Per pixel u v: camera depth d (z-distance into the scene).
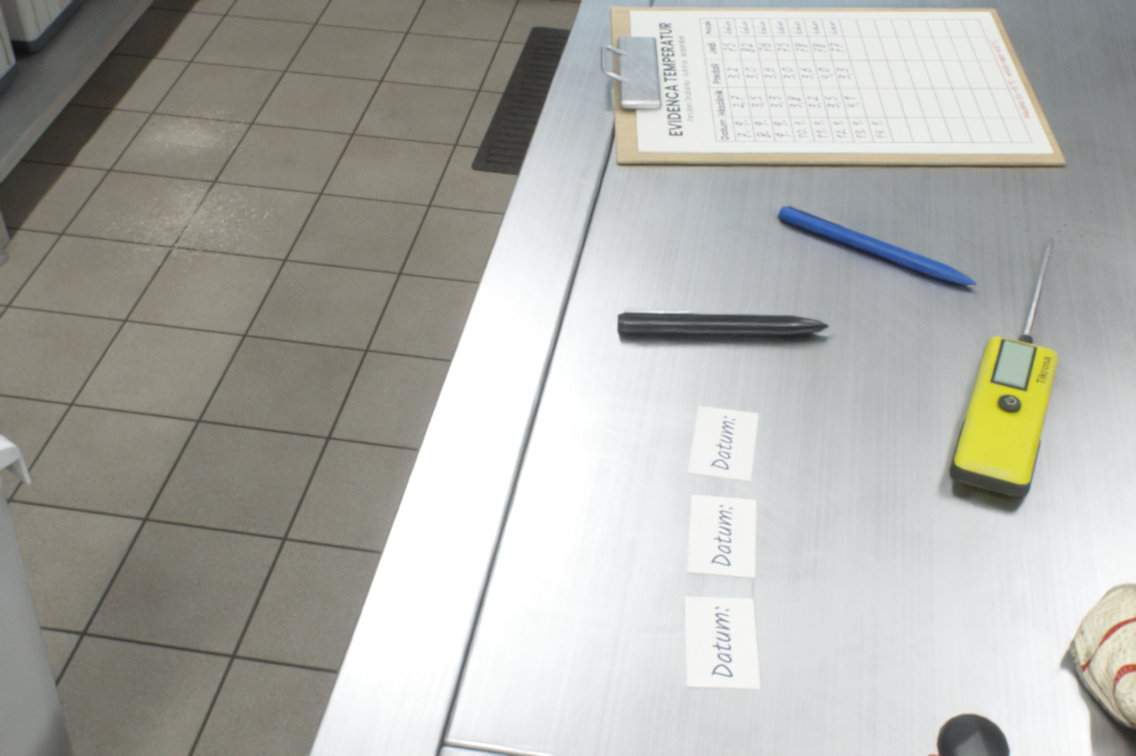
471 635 0.711
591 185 1.000
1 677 1.406
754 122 1.052
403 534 0.756
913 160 1.018
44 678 1.464
